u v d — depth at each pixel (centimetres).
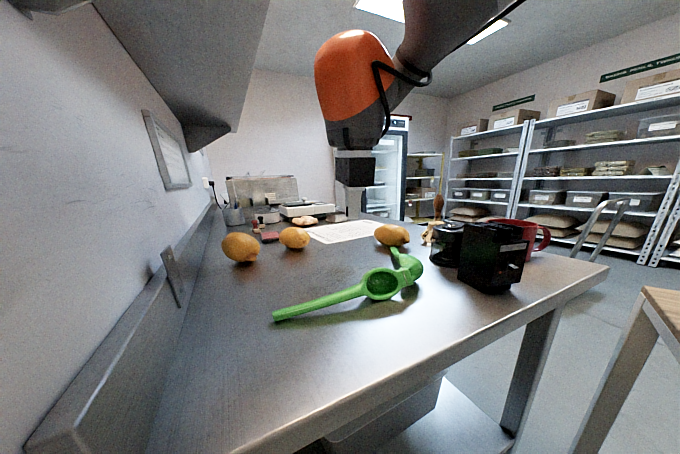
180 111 66.3
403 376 20.0
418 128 342.2
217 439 15.2
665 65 183.0
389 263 44.3
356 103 33.3
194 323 27.9
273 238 63.9
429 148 362.1
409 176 360.0
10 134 12.2
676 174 161.9
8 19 13.8
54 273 13.1
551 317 42.9
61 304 13.1
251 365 21.1
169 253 27.4
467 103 328.3
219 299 33.3
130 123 30.8
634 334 38.1
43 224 13.1
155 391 17.4
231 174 249.9
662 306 31.8
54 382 11.6
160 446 14.9
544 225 241.4
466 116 333.2
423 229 70.5
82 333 14.2
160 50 35.9
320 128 278.4
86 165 18.5
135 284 22.3
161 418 16.7
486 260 30.4
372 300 31.4
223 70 43.1
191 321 28.3
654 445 65.5
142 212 28.1
